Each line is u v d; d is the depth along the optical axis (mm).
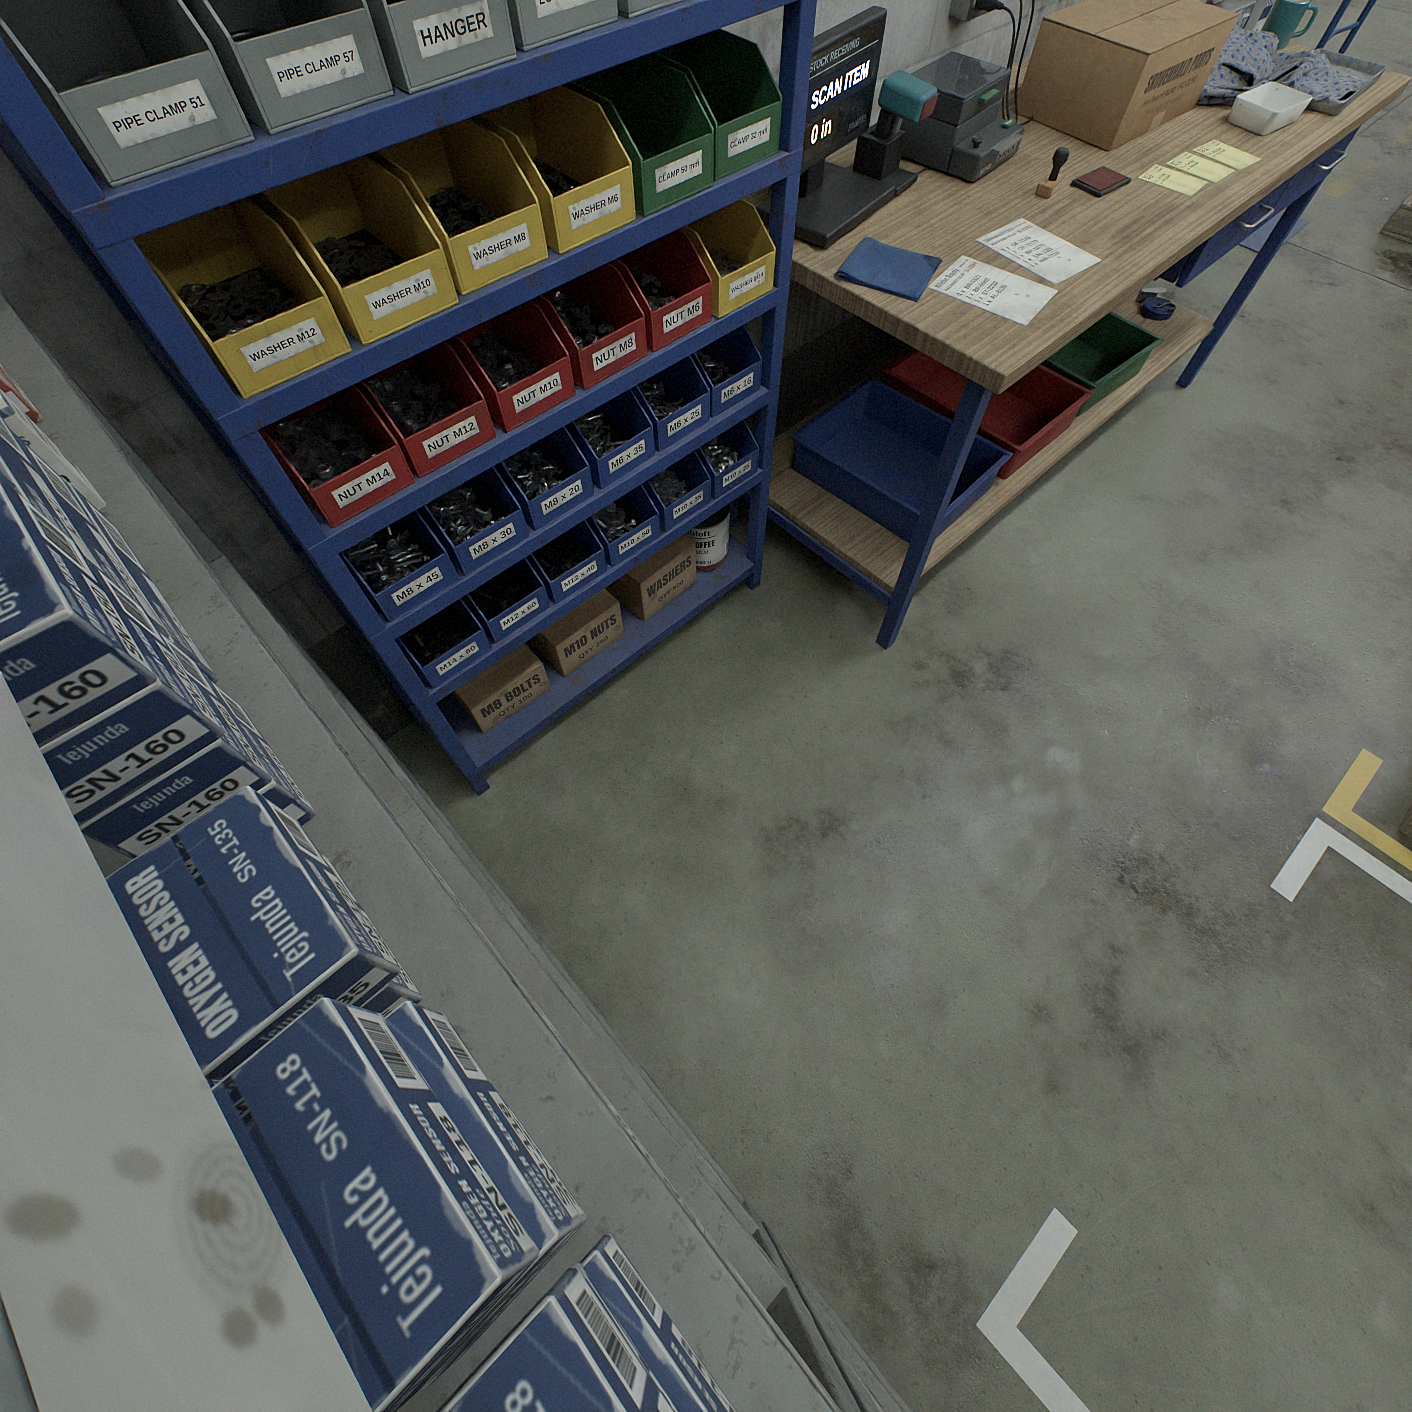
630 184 1010
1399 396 2583
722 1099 1448
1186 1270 1307
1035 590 2124
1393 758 1839
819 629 2051
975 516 1971
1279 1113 1434
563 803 1778
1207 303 2884
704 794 1790
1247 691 1943
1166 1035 1508
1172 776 1814
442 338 954
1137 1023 1520
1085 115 1625
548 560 1551
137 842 348
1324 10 4542
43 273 869
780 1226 1341
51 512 385
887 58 1571
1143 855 1708
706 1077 1468
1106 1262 1313
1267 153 1629
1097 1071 1473
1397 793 1790
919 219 1480
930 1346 1254
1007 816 1759
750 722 1895
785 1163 1392
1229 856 1707
